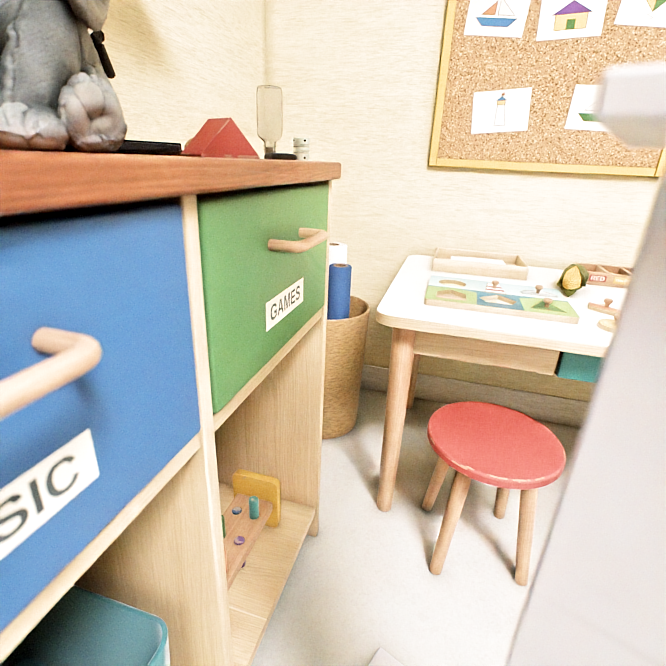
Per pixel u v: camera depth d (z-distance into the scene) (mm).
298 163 496
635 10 1006
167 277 310
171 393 336
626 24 1019
